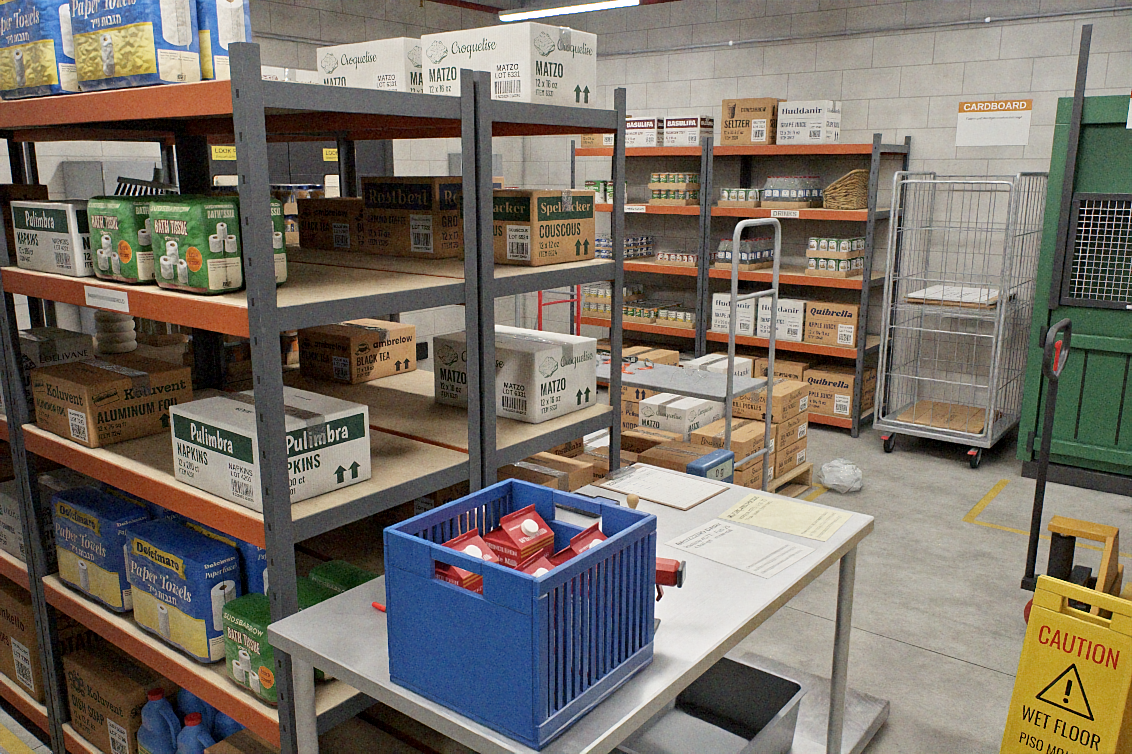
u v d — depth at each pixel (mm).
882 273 6368
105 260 2134
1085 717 2568
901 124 6256
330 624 1784
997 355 5320
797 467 5128
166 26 1880
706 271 6676
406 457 2292
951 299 5513
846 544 2201
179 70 1914
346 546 2904
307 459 1978
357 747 2680
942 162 6137
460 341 2713
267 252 1742
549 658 1385
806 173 6726
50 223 2272
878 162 5804
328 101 1806
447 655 1480
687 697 2725
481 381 2285
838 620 2389
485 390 2285
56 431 2471
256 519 1891
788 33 6626
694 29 7072
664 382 4037
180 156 2838
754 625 1835
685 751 2495
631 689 1562
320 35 6466
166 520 2367
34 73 2184
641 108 7481
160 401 2478
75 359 2798
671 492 2501
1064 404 5243
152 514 2494
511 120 2227
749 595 1908
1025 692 2686
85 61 2033
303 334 3162
